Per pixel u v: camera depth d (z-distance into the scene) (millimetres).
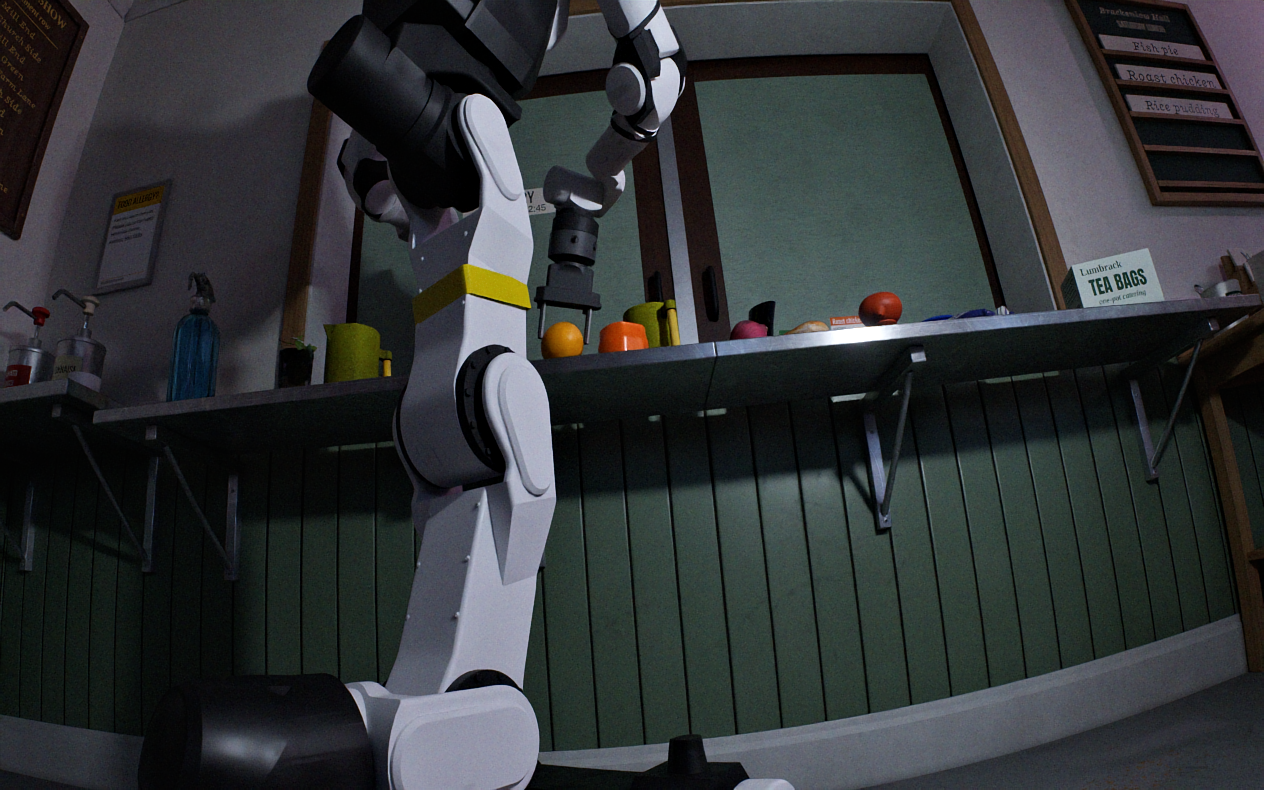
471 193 876
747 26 1928
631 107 993
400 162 821
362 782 493
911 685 1292
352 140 1222
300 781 448
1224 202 1579
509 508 725
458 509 754
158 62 1933
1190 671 1227
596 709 1313
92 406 1204
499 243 840
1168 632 1273
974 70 1762
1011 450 1424
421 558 751
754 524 1409
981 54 1750
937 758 1229
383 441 1419
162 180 1754
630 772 844
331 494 1465
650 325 1321
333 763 477
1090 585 1322
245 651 1364
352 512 1450
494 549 732
